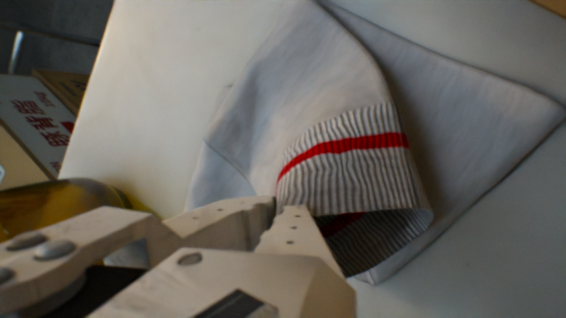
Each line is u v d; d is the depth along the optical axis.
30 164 0.595
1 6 1.695
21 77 0.765
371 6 0.165
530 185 0.147
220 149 0.195
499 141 0.140
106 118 0.253
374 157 0.126
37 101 0.727
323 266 0.056
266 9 0.188
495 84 0.143
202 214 0.104
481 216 0.157
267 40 0.178
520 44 0.142
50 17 1.552
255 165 0.192
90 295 0.059
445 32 0.153
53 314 0.054
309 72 0.174
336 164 0.122
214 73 0.208
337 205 0.114
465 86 0.149
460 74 0.150
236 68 0.201
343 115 0.139
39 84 0.782
